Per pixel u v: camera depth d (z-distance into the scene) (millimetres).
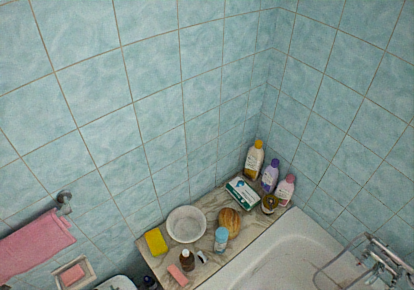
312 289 1120
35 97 417
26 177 493
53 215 537
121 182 727
